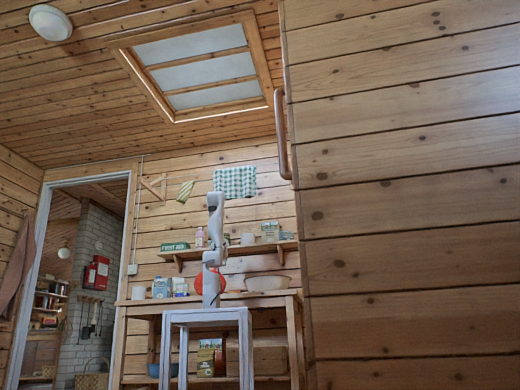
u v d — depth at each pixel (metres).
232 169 2.677
